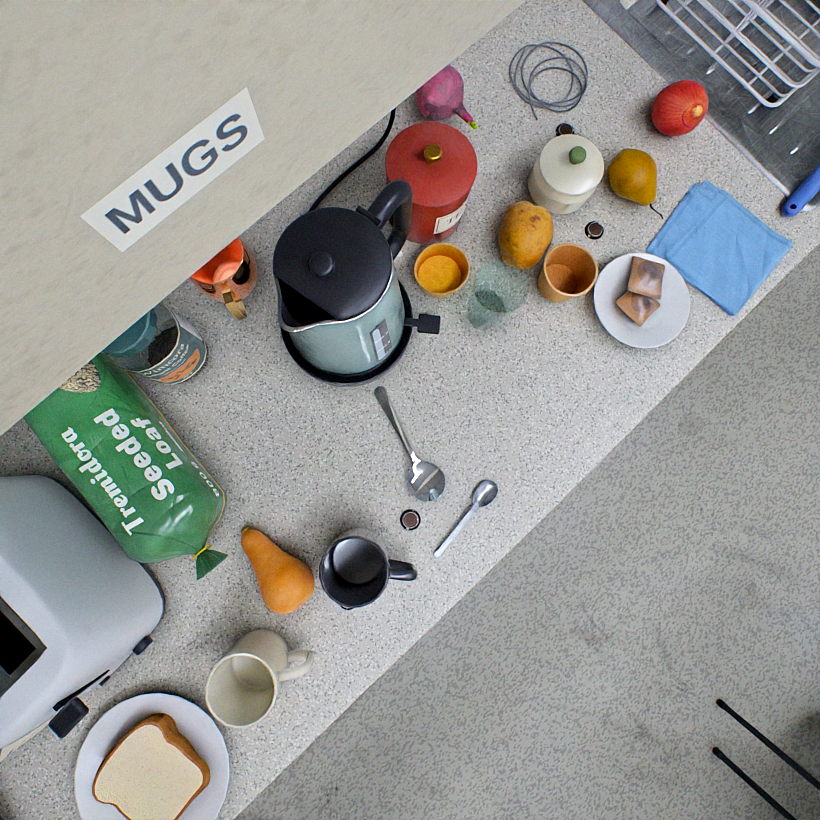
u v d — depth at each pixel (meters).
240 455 0.687
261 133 0.155
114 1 0.097
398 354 0.688
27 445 0.681
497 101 0.763
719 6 0.798
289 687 0.651
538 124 0.760
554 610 1.550
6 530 0.510
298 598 0.610
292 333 0.596
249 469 0.685
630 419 0.707
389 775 1.478
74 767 0.632
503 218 0.700
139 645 0.606
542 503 0.689
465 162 0.623
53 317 0.152
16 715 0.464
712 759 1.507
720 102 0.770
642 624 1.551
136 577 0.621
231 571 0.667
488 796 1.478
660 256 0.736
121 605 0.561
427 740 1.493
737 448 1.628
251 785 0.635
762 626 1.560
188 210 0.159
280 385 0.700
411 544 0.678
